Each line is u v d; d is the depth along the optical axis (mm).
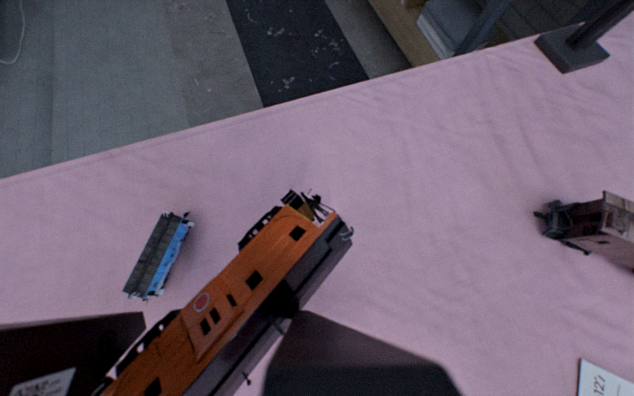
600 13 239
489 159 232
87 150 1135
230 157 230
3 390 59
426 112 251
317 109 251
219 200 215
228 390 93
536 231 207
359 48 1382
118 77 1292
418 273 195
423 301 187
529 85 264
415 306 186
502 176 226
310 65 1327
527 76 269
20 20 1441
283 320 99
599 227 163
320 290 190
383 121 246
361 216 211
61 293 187
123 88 1266
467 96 258
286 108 251
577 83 266
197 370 80
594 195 220
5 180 220
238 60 1342
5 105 1222
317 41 1392
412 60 1072
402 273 195
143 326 109
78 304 185
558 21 976
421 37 1123
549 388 168
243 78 1297
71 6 1488
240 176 223
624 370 173
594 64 272
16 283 190
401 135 241
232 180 222
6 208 211
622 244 165
